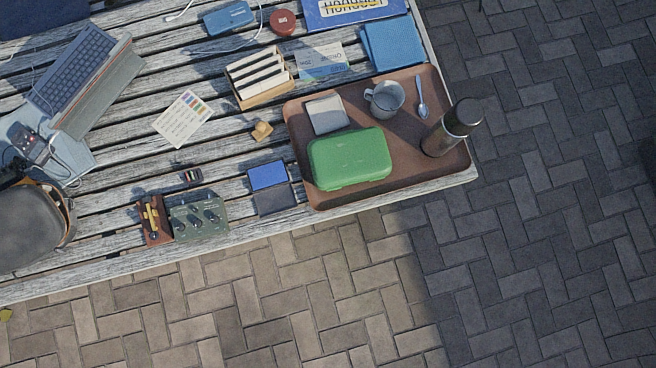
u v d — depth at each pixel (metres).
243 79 1.070
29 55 1.181
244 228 1.095
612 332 1.783
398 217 1.870
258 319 1.782
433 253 1.841
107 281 1.804
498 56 2.023
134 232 1.090
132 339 1.760
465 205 1.885
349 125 1.146
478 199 1.889
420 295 1.809
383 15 1.200
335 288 1.810
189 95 1.160
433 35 2.038
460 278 1.823
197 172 1.117
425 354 1.763
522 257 1.843
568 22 2.066
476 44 2.035
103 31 1.186
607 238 1.861
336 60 1.183
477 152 1.929
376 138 1.063
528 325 1.788
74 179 1.108
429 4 2.070
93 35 1.184
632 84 2.007
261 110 1.156
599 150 1.940
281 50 1.189
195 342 1.766
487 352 1.767
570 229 1.870
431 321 1.790
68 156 1.121
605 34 2.060
